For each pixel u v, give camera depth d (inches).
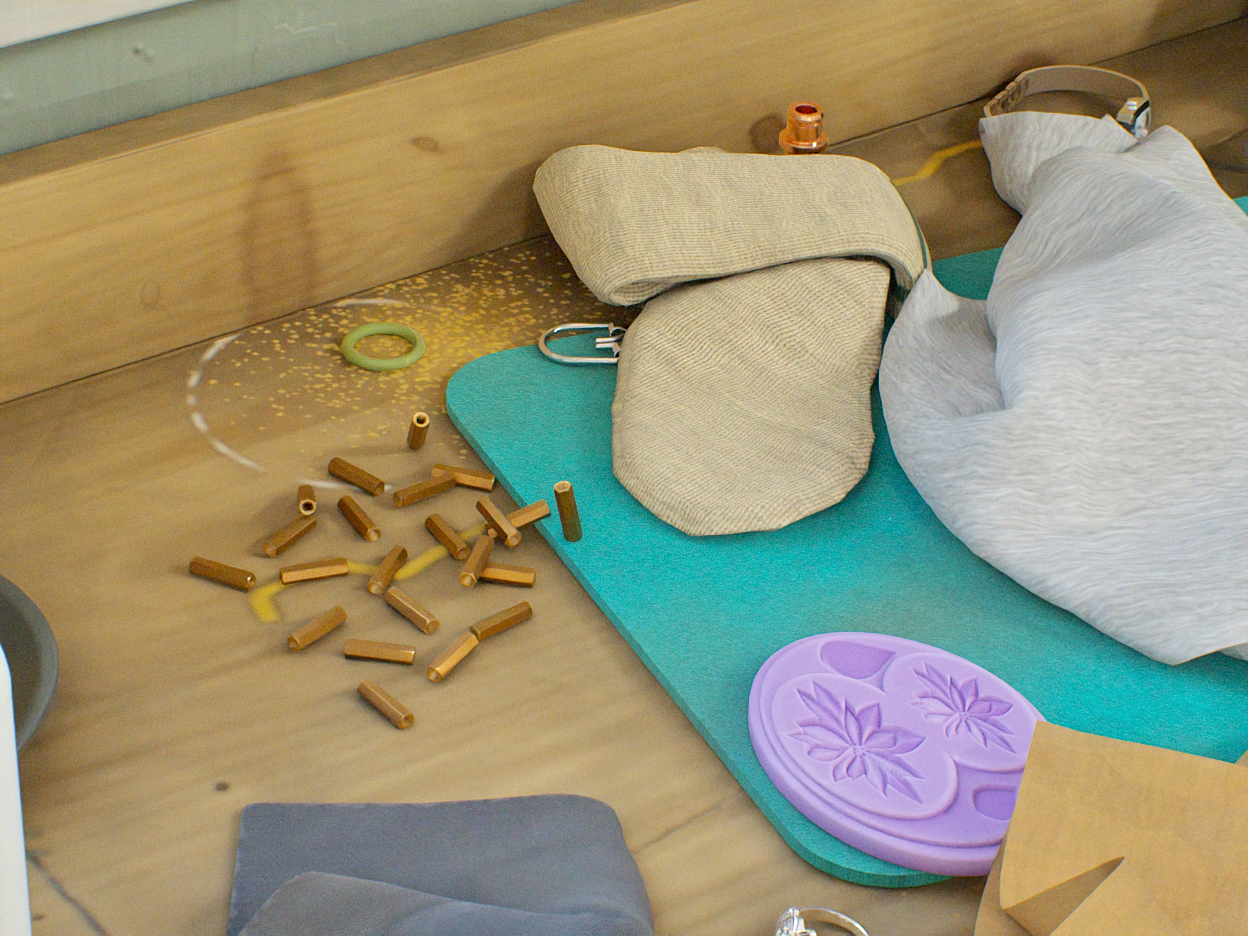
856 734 29.77
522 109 37.68
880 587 32.43
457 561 32.83
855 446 33.92
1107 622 31.49
